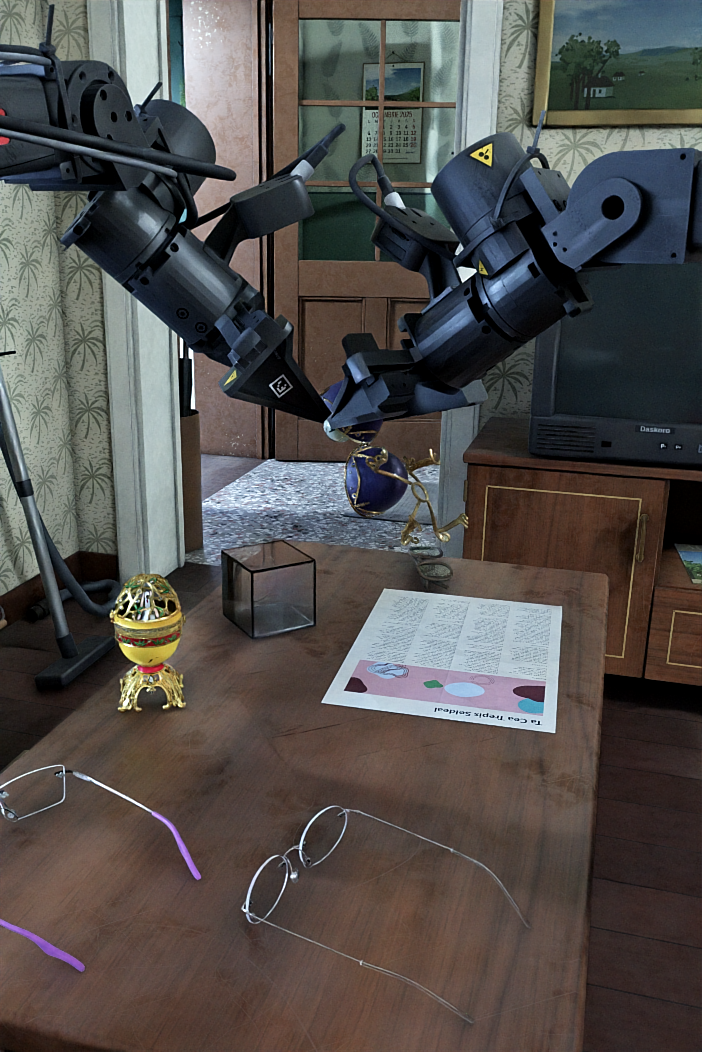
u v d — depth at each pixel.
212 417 4.659
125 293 2.710
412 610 1.077
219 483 4.198
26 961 0.556
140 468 2.874
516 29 2.253
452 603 1.099
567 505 2.089
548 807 0.714
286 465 4.532
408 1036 0.509
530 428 2.043
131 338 2.748
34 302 2.663
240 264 4.399
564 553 2.122
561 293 0.574
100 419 2.866
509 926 0.591
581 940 0.583
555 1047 0.504
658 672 2.139
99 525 2.974
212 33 4.137
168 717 0.836
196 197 4.367
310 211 0.616
